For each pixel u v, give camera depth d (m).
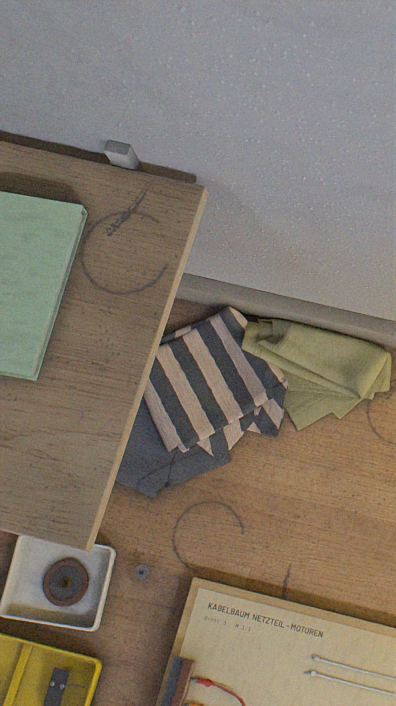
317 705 1.295
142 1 0.831
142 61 0.922
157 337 1.054
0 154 1.120
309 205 1.128
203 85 0.936
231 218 1.219
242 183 1.117
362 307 1.405
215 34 0.851
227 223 1.237
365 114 0.914
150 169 1.142
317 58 0.847
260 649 1.318
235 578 1.365
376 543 1.380
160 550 1.378
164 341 1.461
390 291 1.320
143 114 1.019
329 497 1.401
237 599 1.339
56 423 1.020
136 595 1.358
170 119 1.015
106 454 1.009
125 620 1.348
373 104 0.894
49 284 1.048
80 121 1.070
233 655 1.316
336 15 0.784
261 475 1.411
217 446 1.416
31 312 1.038
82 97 1.017
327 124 0.948
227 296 1.437
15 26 0.918
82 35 0.904
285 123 0.965
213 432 1.418
